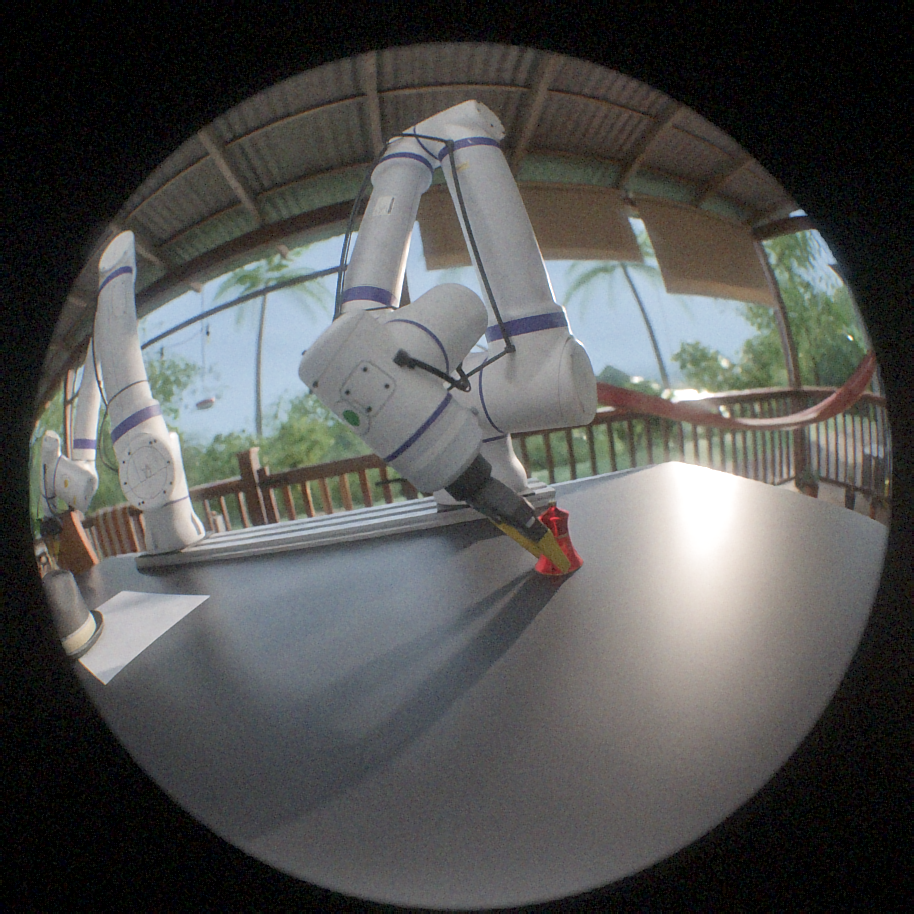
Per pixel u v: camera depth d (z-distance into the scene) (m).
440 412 0.392
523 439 2.225
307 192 1.832
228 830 0.099
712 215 2.030
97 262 1.081
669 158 1.615
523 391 0.679
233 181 1.292
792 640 0.202
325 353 0.352
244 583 0.609
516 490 0.798
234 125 0.825
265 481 2.080
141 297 1.800
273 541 0.780
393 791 0.182
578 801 0.151
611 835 0.113
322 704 0.283
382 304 0.551
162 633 0.406
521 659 0.320
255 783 0.172
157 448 0.621
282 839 0.117
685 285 2.128
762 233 1.984
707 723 0.174
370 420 0.380
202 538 0.867
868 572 0.183
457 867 0.111
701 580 0.366
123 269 0.504
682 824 0.094
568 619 0.370
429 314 0.432
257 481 2.106
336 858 0.111
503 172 0.575
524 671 0.302
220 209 1.615
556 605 0.404
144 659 0.323
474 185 0.579
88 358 0.571
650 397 1.464
